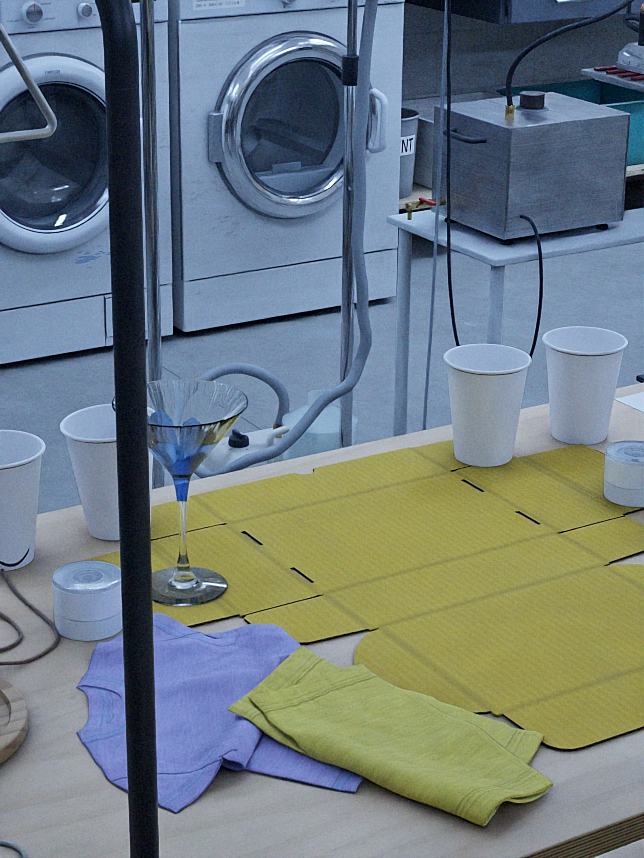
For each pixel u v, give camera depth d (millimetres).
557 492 1835
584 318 5204
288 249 5068
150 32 3134
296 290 5128
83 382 4664
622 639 1544
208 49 4745
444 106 3674
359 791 1327
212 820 1290
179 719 1414
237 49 4789
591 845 1287
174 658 1502
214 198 4895
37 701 1443
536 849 1261
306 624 1563
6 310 4686
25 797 1315
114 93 958
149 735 1099
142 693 1087
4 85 4437
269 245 5032
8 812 1297
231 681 1458
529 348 4951
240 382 4676
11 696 1418
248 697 1408
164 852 1253
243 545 1711
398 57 5057
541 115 3602
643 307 5307
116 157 971
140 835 1122
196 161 4831
